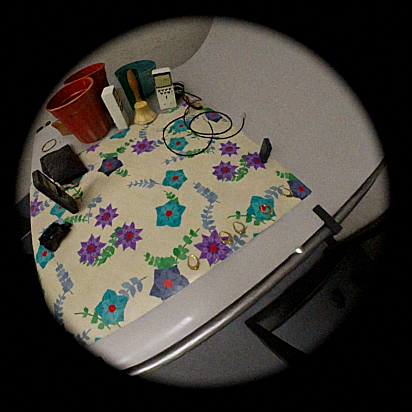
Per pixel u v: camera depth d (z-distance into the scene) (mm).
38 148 534
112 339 255
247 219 353
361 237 662
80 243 345
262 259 313
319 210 352
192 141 480
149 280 304
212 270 308
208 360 724
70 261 326
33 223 371
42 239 317
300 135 463
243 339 765
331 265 907
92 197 403
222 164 431
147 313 277
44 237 320
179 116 545
